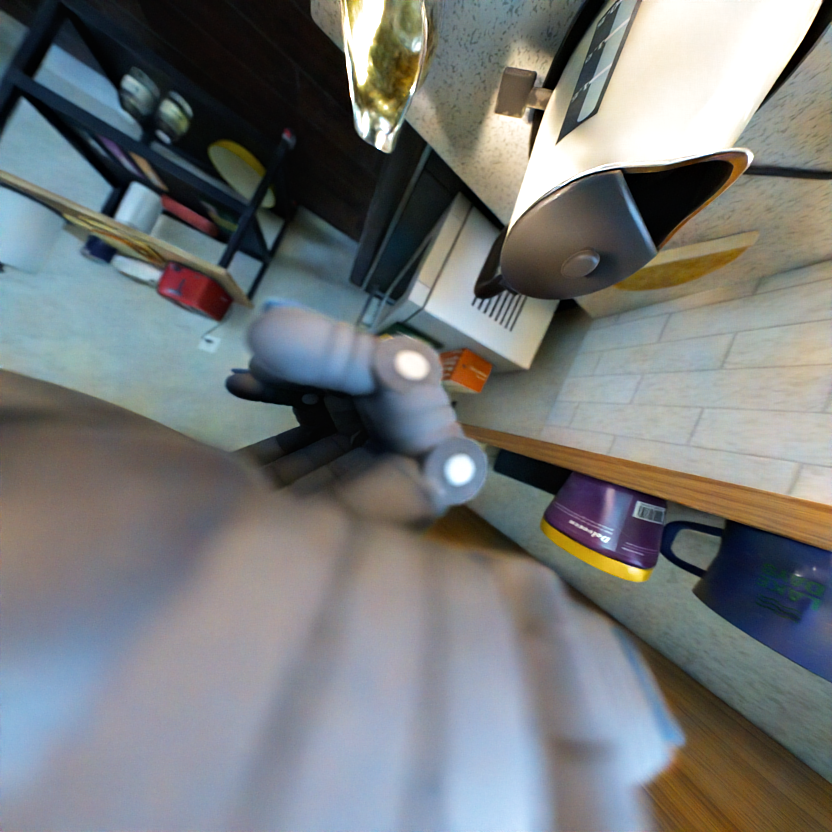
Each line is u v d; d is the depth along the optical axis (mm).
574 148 131
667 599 262
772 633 127
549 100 177
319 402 97
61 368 938
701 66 108
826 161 190
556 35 166
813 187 207
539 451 233
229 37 654
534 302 431
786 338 261
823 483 210
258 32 629
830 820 145
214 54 698
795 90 162
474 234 340
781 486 227
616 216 135
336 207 1143
